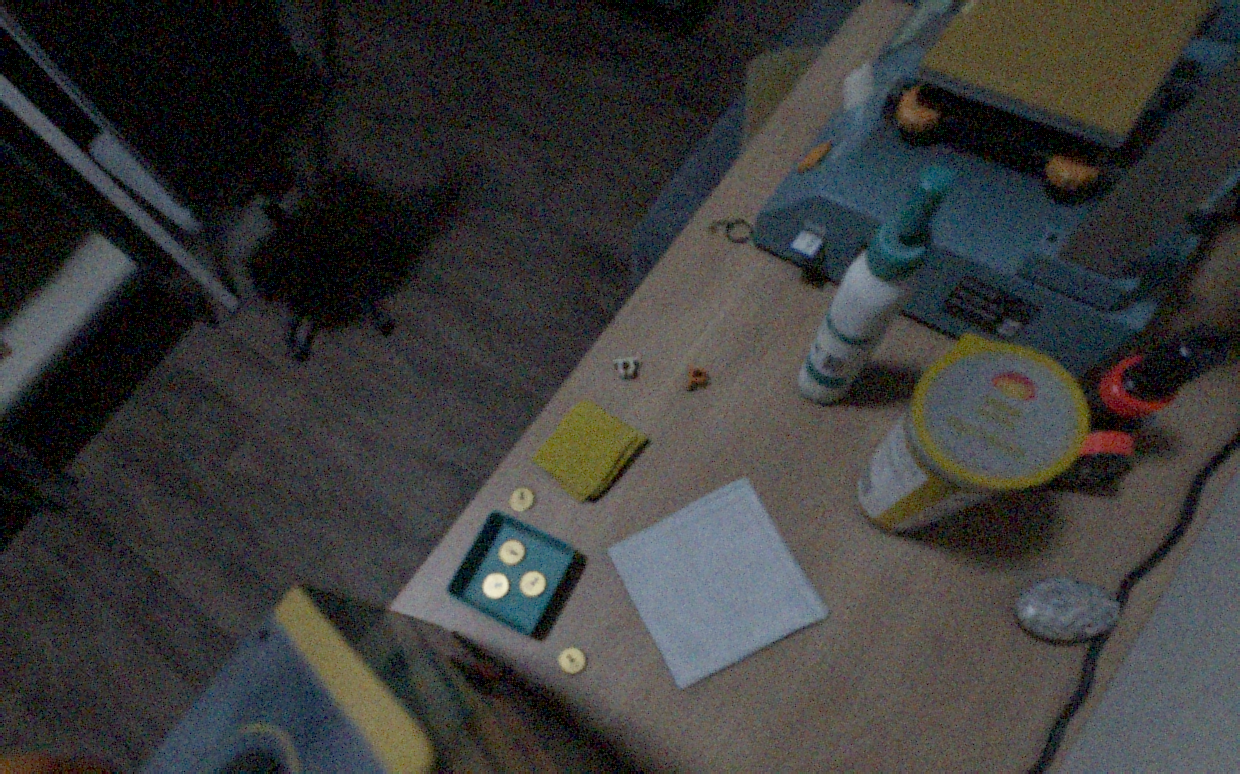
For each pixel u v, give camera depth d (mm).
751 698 326
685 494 361
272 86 901
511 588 359
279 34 863
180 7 757
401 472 1312
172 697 1257
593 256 1380
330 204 1536
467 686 237
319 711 167
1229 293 344
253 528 1330
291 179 1007
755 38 1471
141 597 1328
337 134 1594
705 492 359
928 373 247
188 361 1475
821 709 320
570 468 361
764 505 351
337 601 220
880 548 336
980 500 258
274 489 1348
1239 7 303
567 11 1585
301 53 1532
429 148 1535
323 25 1709
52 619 1347
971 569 327
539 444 383
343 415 1370
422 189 1504
